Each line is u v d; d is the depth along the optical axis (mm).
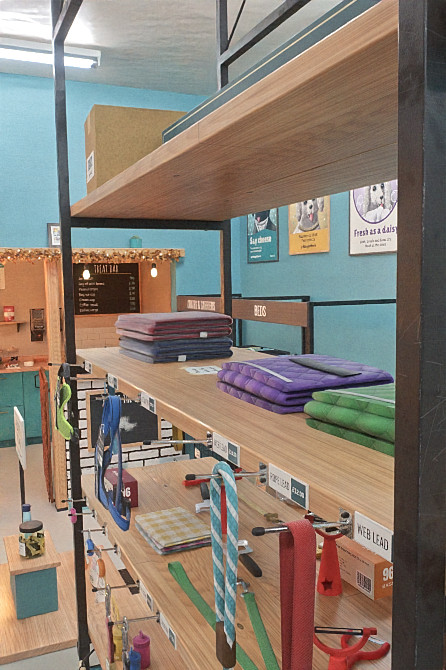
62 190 1524
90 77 4548
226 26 1669
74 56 3998
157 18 3544
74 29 3675
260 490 1569
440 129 362
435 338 374
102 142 1455
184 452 5167
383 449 636
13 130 4463
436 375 377
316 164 890
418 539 383
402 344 386
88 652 1650
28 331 7274
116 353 1569
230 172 945
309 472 577
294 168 919
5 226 4496
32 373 6799
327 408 714
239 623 959
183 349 1381
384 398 673
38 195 4575
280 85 556
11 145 4466
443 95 361
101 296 7591
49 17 3500
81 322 7528
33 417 6850
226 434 725
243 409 864
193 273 5147
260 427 757
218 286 5253
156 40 3870
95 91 4685
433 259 368
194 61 4255
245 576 1113
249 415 825
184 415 843
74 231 4708
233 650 616
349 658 849
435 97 359
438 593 393
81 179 4697
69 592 2414
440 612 396
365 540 472
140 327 1403
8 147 4459
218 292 5258
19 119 4474
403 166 375
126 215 1530
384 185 3498
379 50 446
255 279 5069
